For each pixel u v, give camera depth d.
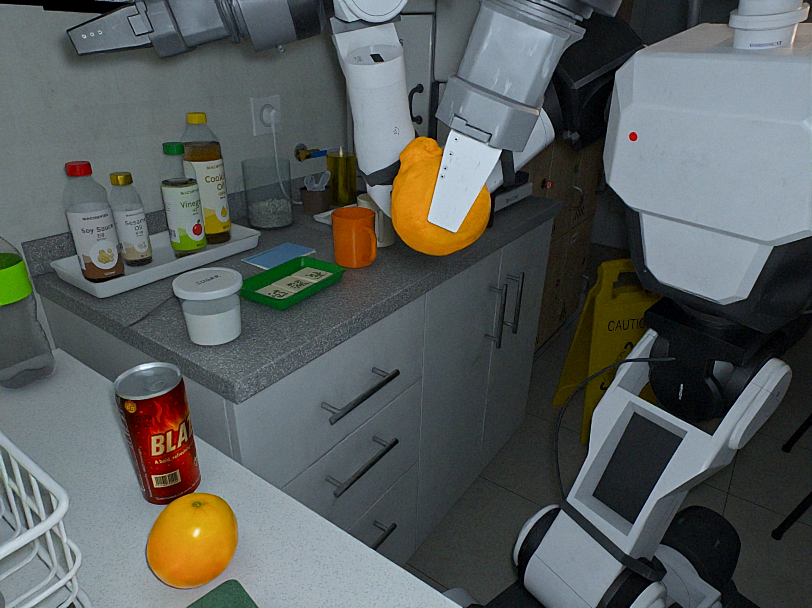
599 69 0.630
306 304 0.863
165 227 1.115
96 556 0.437
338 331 0.807
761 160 0.488
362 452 0.994
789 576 1.417
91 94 0.949
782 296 0.567
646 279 0.675
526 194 1.436
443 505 1.410
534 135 0.678
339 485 0.900
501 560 1.442
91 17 0.916
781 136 0.466
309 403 0.823
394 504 1.166
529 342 1.630
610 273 1.696
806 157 0.459
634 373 0.787
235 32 0.491
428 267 1.016
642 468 0.748
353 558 0.441
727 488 1.697
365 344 0.905
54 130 0.917
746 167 0.501
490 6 0.283
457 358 1.228
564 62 0.650
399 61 0.556
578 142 0.732
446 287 1.089
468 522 1.554
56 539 0.451
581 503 0.741
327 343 0.793
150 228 1.088
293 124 1.342
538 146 0.692
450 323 1.149
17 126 0.873
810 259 0.532
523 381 1.688
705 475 0.706
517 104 0.287
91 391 0.640
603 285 1.707
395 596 0.412
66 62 0.904
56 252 0.956
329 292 0.906
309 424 0.838
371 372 0.944
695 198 0.554
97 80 0.951
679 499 0.741
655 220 0.614
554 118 0.676
